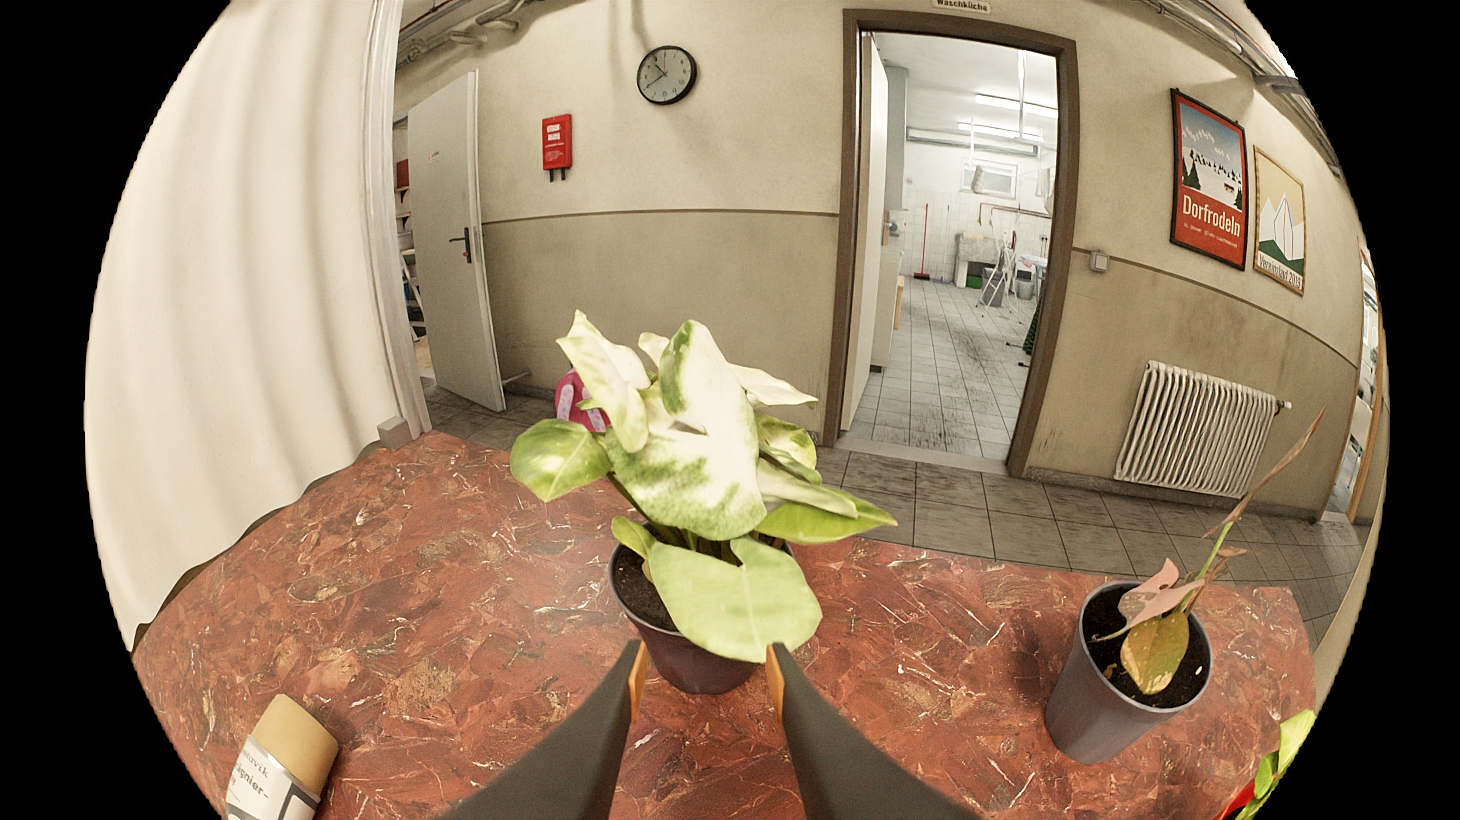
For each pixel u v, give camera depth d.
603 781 0.058
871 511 0.186
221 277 0.315
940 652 0.331
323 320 0.490
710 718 0.288
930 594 0.389
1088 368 1.803
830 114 1.768
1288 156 0.808
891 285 3.094
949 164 6.789
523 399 2.916
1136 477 1.764
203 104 0.171
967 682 0.301
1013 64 2.748
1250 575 1.212
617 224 2.293
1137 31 1.052
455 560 0.412
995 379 3.340
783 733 0.277
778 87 1.782
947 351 3.924
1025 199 6.559
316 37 0.303
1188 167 1.235
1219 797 0.113
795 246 2.062
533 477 0.187
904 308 5.395
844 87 1.688
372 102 0.418
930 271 7.640
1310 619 0.757
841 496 0.197
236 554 0.345
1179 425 1.583
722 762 0.257
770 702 0.300
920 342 4.135
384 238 0.521
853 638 0.351
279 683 0.229
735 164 1.990
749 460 0.196
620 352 0.213
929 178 7.005
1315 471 1.277
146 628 0.169
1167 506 1.792
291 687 0.232
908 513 1.899
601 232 2.339
